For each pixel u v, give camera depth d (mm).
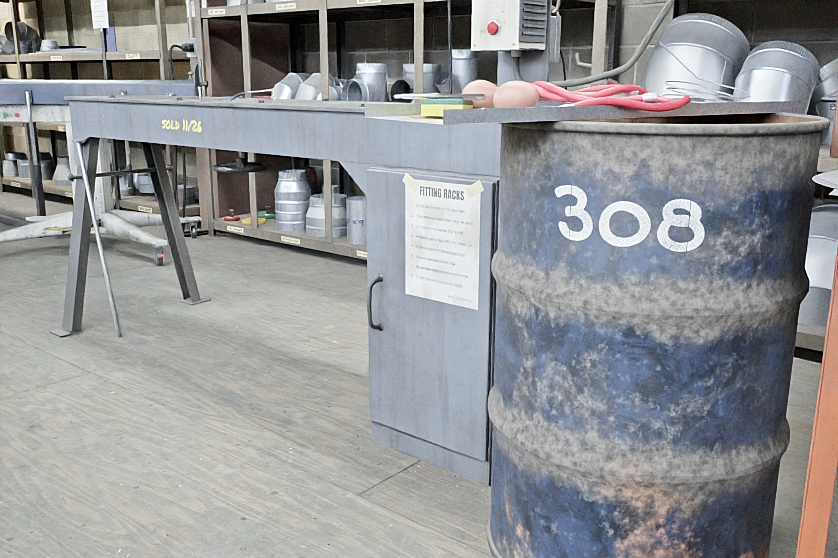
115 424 2255
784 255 1306
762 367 1340
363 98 3938
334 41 4998
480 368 1847
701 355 1295
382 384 2068
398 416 2052
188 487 1912
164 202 3318
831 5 3205
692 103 1432
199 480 1945
